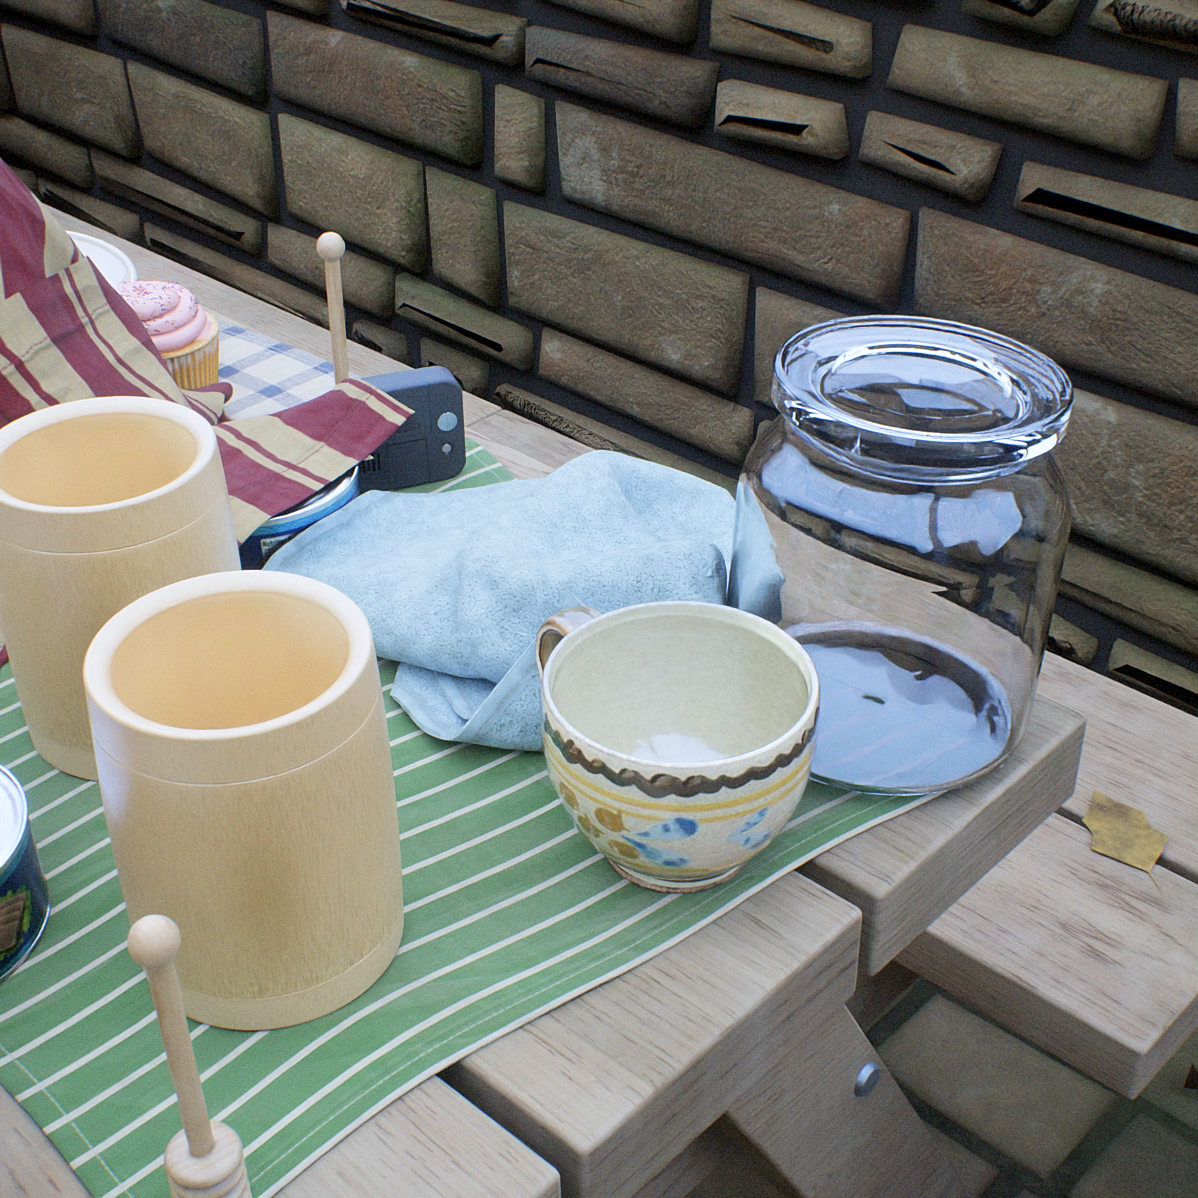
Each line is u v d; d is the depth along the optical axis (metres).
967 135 1.460
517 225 1.869
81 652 0.604
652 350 1.798
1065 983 0.946
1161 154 1.349
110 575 0.590
